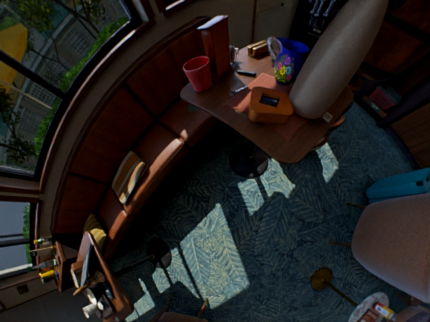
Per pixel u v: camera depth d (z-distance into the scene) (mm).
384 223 353
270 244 948
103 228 789
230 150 1023
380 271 340
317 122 235
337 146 782
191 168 987
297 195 897
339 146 776
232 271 1016
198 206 1085
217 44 176
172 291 1155
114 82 359
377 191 554
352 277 732
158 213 1181
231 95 289
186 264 1112
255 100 227
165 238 1162
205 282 1071
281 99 214
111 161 660
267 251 953
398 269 227
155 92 515
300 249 886
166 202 1160
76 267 429
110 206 786
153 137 693
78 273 459
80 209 667
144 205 858
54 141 319
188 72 230
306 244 874
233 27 380
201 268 1079
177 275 1136
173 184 971
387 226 330
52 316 639
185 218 1113
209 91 307
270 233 950
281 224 929
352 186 756
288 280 901
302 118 245
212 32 139
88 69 246
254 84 273
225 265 1030
